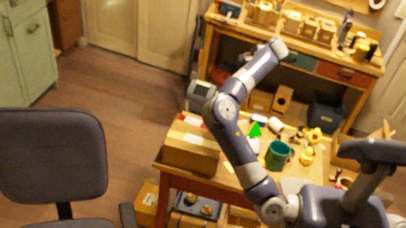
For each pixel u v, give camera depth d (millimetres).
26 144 1365
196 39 2628
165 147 1470
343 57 2658
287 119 3234
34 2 2402
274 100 3123
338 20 2977
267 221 1094
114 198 2447
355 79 2749
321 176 1735
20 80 2477
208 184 1617
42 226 1646
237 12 2594
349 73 2722
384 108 3524
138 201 2298
